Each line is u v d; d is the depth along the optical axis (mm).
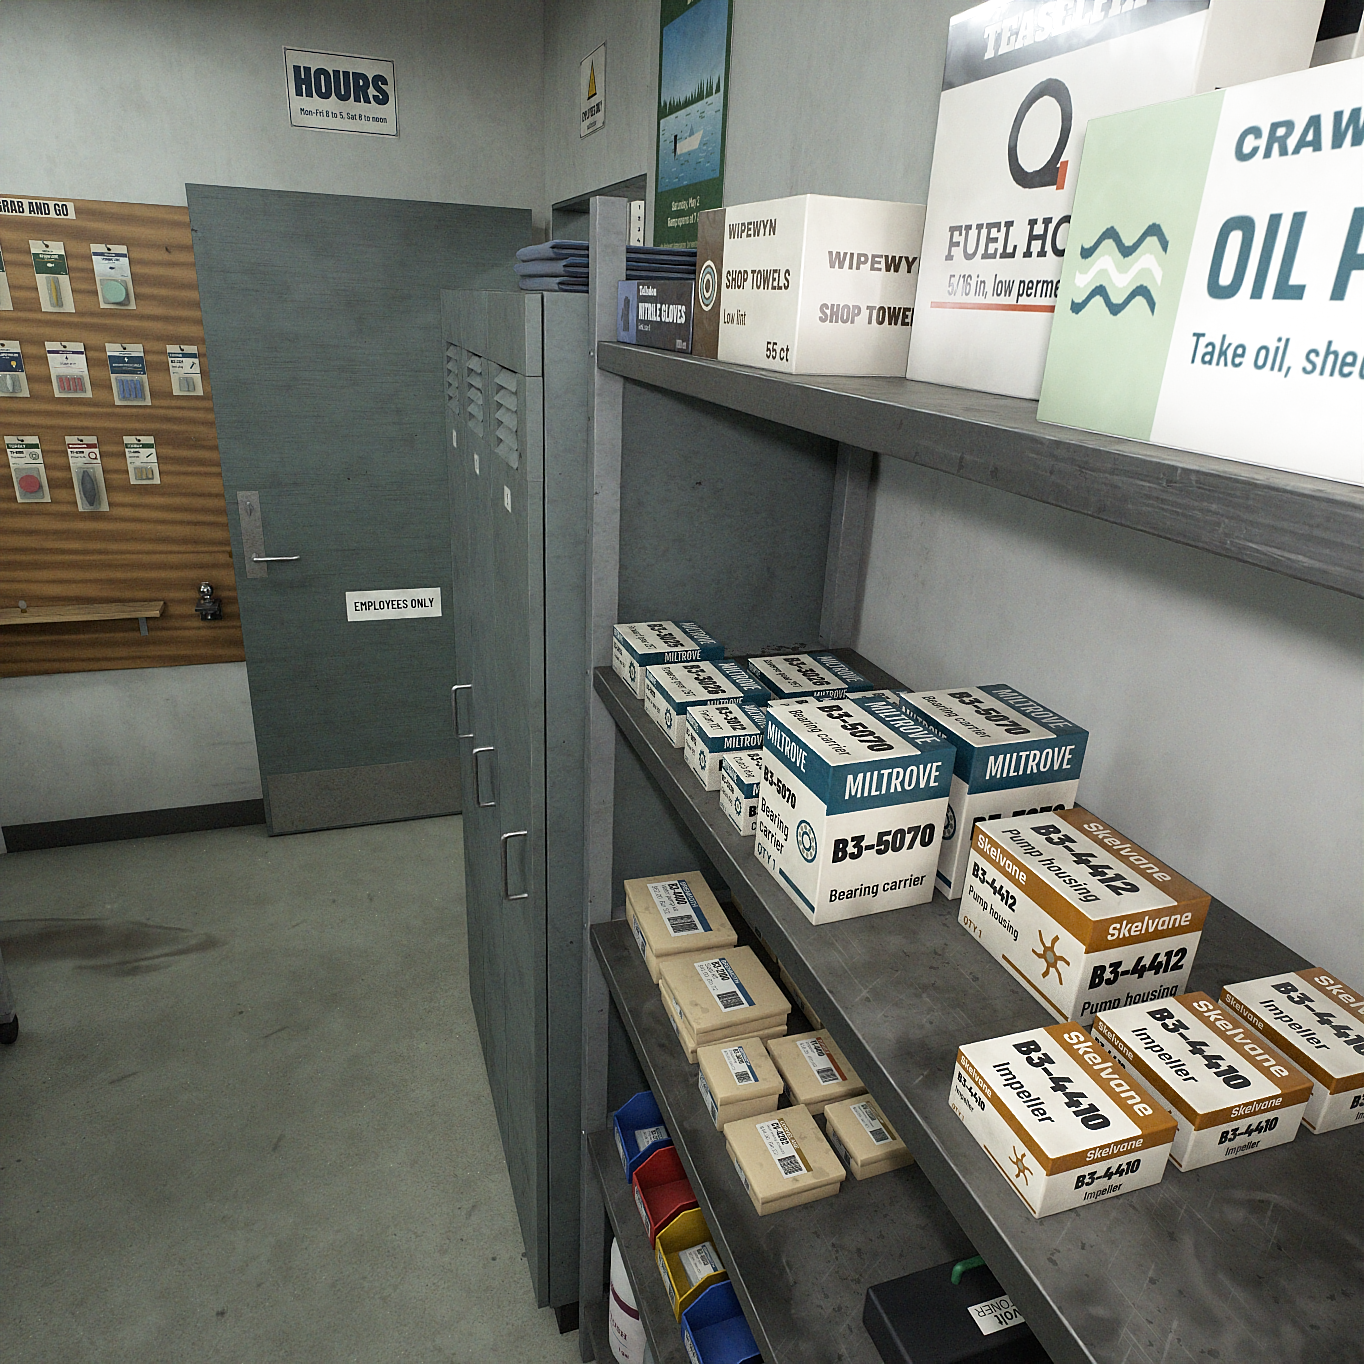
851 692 1092
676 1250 1369
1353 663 709
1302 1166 561
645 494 1262
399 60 2781
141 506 2966
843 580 1343
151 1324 1794
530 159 2981
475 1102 2319
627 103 2186
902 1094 599
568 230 2983
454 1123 2258
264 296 2784
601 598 1236
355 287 2851
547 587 1265
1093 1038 587
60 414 2812
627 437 1227
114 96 2603
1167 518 370
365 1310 1837
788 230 703
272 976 2707
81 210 2657
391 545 3152
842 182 1333
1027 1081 551
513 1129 1884
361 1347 1773
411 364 2975
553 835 1403
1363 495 305
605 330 1118
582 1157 1604
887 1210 986
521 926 1564
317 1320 1815
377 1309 1840
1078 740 781
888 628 1314
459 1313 1840
